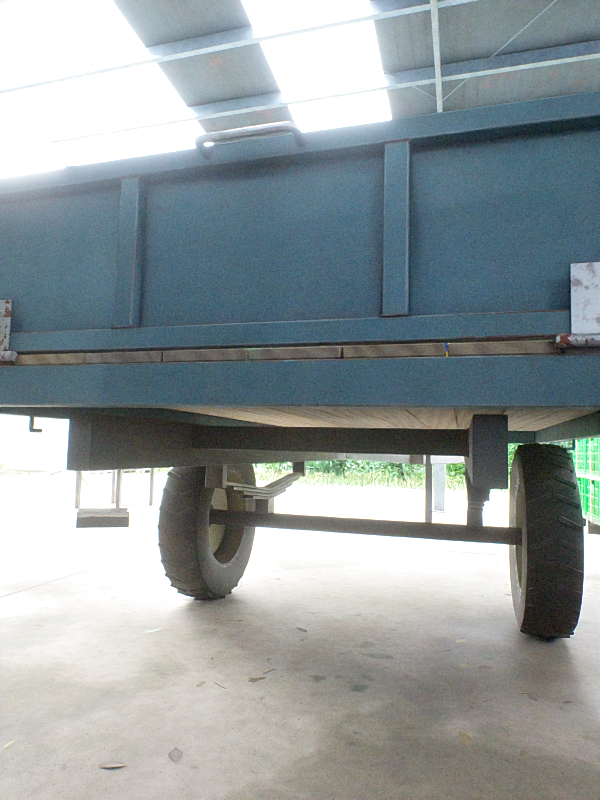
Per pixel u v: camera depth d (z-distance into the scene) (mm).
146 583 2160
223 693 1210
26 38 4763
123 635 1561
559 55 4555
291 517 1914
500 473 799
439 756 979
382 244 824
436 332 765
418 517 4623
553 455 1590
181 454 1329
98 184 965
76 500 4571
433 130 790
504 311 766
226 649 1476
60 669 1311
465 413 1821
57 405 943
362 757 970
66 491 6181
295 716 1114
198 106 5507
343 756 971
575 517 1439
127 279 916
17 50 4904
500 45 4596
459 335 755
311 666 1376
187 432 1358
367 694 1224
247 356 853
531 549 1446
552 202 760
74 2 4384
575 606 1443
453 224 796
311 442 1297
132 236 920
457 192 799
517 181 776
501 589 2215
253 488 1817
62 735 1013
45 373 946
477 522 1727
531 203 768
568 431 2015
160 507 1770
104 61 4918
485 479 804
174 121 5592
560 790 885
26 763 920
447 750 999
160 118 5624
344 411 1880
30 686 1214
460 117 780
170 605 1870
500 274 772
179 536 1736
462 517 4705
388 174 803
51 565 2426
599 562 2834
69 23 4587
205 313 898
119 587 2087
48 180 981
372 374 784
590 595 2151
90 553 2719
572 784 902
